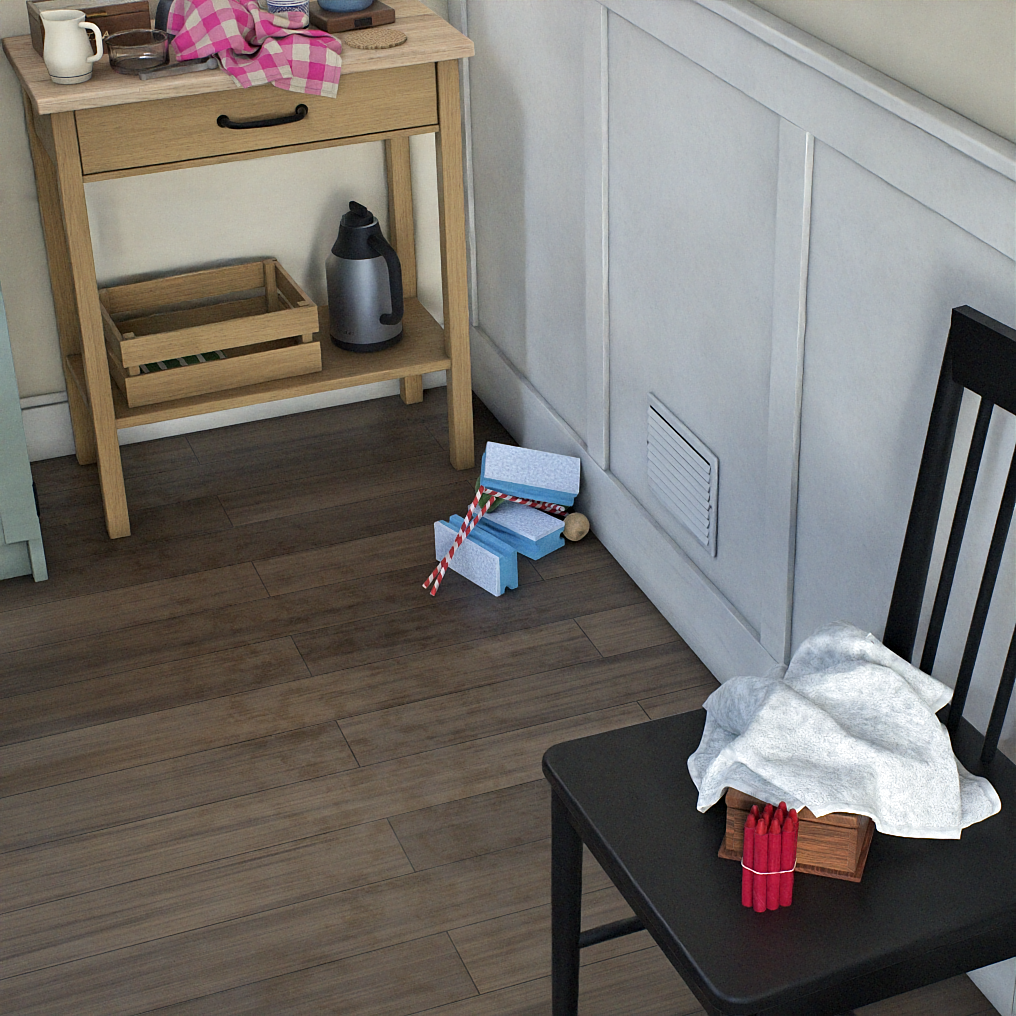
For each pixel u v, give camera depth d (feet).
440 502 11.695
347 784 9.367
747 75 8.442
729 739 7.017
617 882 6.721
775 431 8.855
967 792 6.653
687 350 9.689
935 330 7.481
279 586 10.929
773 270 8.652
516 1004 8.070
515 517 11.211
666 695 9.920
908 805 6.451
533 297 11.645
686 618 10.251
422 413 12.711
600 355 10.702
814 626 8.950
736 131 8.731
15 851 9.012
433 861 8.862
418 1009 8.062
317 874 8.808
